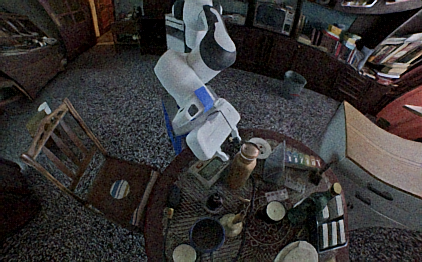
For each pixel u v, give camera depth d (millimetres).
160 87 2234
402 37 1546
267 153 738
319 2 1600
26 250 901
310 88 2447
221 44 366
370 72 1841
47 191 1212
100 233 1098
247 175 553
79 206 1204
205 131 420
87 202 839
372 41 1623
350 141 786
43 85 2229
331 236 447
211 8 437
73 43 2720
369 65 1826
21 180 1074
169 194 576
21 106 1989
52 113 603
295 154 720
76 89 2213
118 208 827
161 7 2213
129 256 1025
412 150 775
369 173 659
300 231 512
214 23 398
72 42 2678
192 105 395
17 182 1015
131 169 978
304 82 2088
